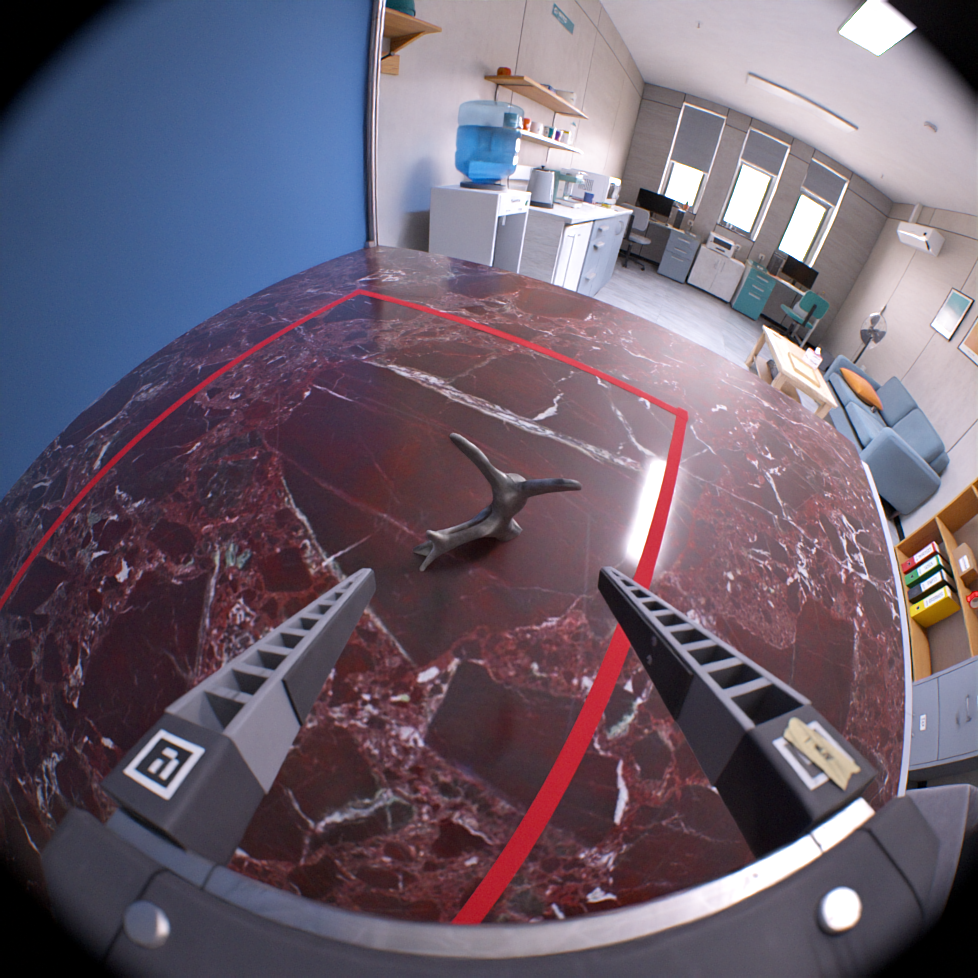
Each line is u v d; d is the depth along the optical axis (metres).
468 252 1.273
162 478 0.270
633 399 0.426
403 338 0.456
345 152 0.511
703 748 0.052
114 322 0.312
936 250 1.044
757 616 0.255
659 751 0.186
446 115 0.977
